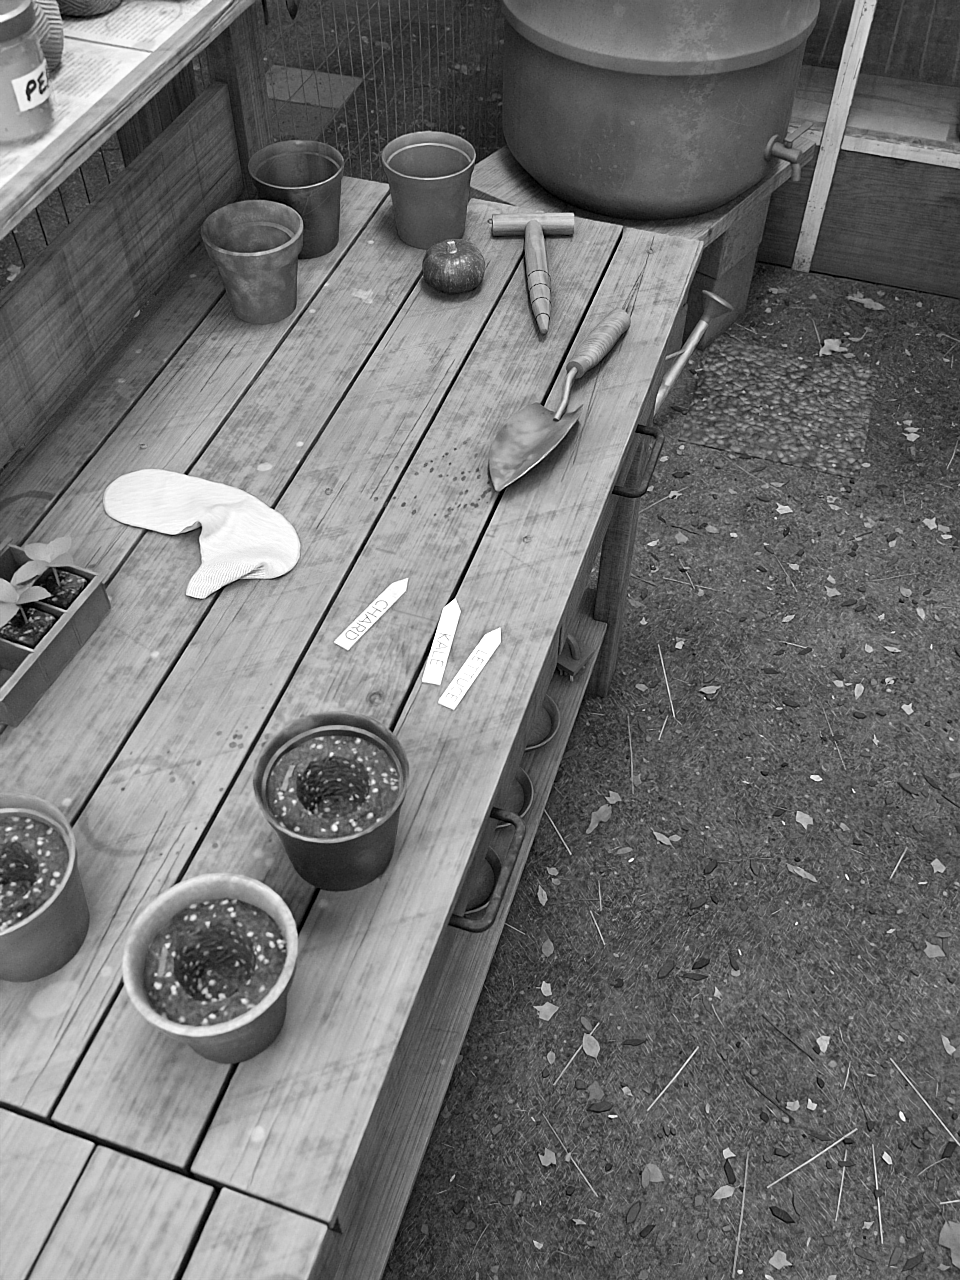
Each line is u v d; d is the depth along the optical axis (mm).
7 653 1010
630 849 1901
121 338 1375
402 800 845
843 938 1810
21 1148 785
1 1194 767
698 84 2051
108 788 962
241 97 1442
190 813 948
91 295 1271
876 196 2741
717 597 2250
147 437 1233
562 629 1238
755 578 2281
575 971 1773
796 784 1985
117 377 1295
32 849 833
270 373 1302
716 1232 1547
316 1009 846
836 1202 1571
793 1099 1656
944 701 2098
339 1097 807
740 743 2037
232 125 1467
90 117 889
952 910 1841
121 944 876
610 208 2263
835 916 1833
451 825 943
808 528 2368
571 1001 1743
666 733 2049
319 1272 939
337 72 3583
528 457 1199
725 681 2122
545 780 1750
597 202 2251
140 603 1089
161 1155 782
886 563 2309
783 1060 1691
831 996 1751
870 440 2538
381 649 1056
